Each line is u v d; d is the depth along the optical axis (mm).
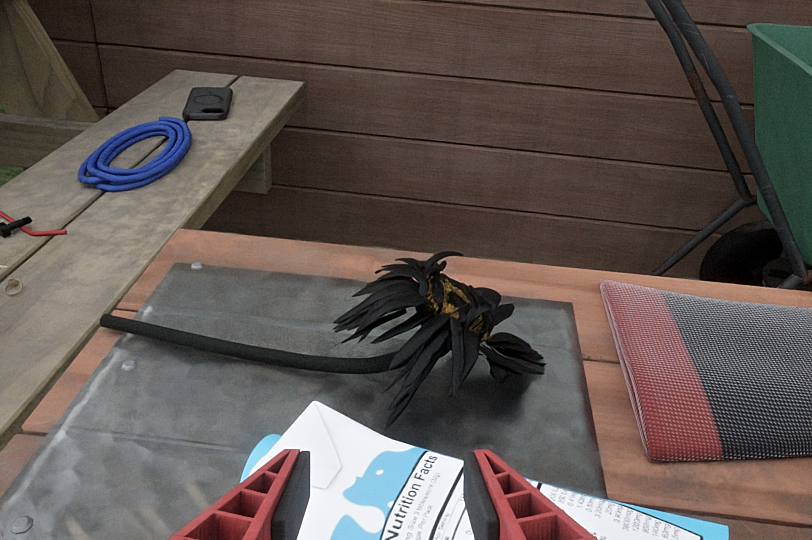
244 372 342
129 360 342
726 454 308
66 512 268
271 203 1717
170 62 1567
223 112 1235
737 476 302
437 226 1685
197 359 349
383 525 191
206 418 314
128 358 346
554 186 1591
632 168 1543
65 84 1274
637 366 345
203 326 372
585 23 1403
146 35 1543
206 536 95
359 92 1542
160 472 287
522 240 1673
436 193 1641
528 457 305
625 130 1502
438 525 188
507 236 1673
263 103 1325
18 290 768
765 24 1223
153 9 1511
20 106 1304
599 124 1503
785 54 1045
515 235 1668
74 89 1293
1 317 725
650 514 196
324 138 1609
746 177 1518
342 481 204
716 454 307
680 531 192
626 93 1467
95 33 1561
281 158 1651
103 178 970
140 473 286
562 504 195
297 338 367
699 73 1421
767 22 1355
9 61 1261
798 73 1024
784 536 277
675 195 1561
